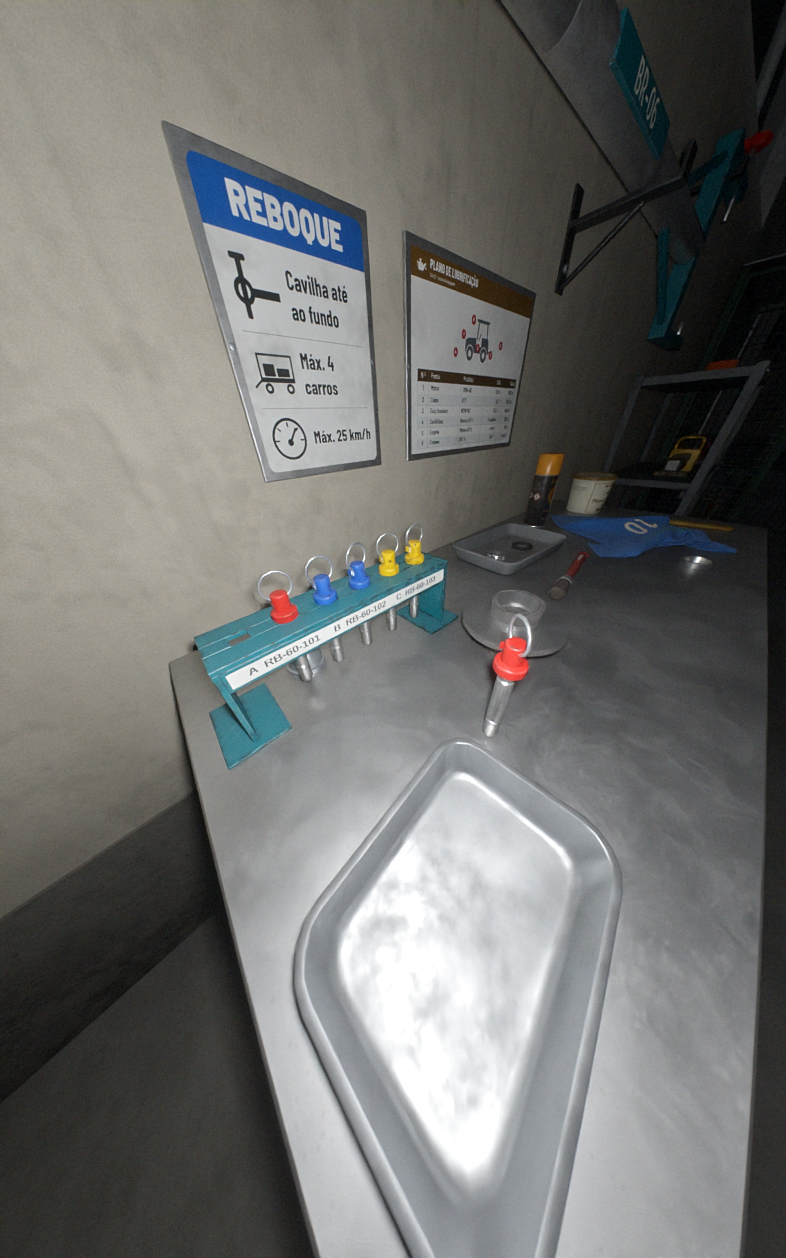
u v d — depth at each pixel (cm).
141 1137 52.3
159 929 65.8
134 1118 53.9
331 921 16.8
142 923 61.2
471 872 19.5
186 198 25.0
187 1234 45.2
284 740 29.1
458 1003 15.0
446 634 42.5
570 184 53.7
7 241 20.8
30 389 24.5
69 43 18.9
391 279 40.2
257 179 27.3
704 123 74.3
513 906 18.0
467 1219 10.3
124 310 26.0
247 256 29.2
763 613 42.9
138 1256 43.9
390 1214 10.9
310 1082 13.5
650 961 16.0
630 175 46.4
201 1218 46.3
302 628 26.7
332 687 34.8
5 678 31.2
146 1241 44.8
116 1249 44.3
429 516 68.5
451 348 51.1
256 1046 60.4
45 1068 58.8
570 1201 11.0
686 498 119.9
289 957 16.9
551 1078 12.1
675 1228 10.4
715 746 26.2
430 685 34.3
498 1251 9.3
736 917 17.2
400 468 56.3
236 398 34.5
